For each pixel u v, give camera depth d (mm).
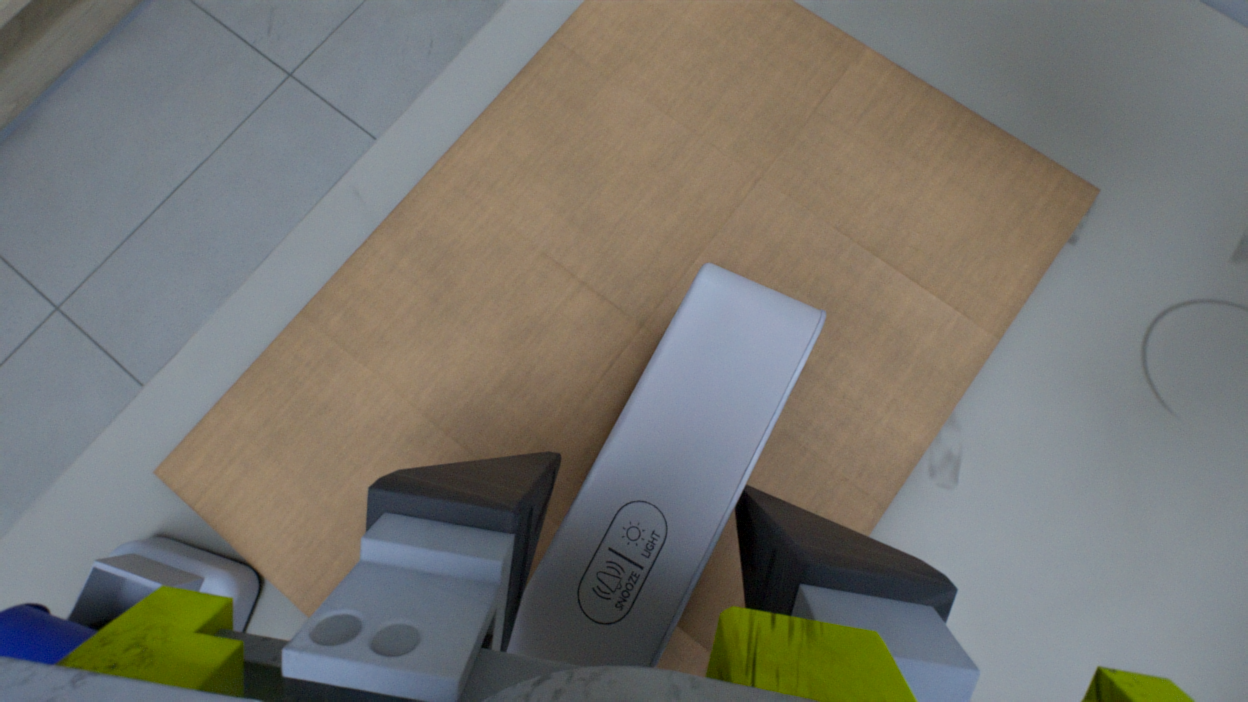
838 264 206
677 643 182
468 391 200
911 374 198
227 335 210
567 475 193
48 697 63
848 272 206
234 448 197
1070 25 230
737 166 215
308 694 71
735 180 214
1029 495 193
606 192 214
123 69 1096
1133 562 188
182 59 1098
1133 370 201
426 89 230
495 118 221
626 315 204
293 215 1026
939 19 231
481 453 195
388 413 199
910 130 217
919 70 227
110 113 1077
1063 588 187
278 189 1037
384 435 197
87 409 962
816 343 201
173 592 90
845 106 219
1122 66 225
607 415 197
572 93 223
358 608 78
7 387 973
